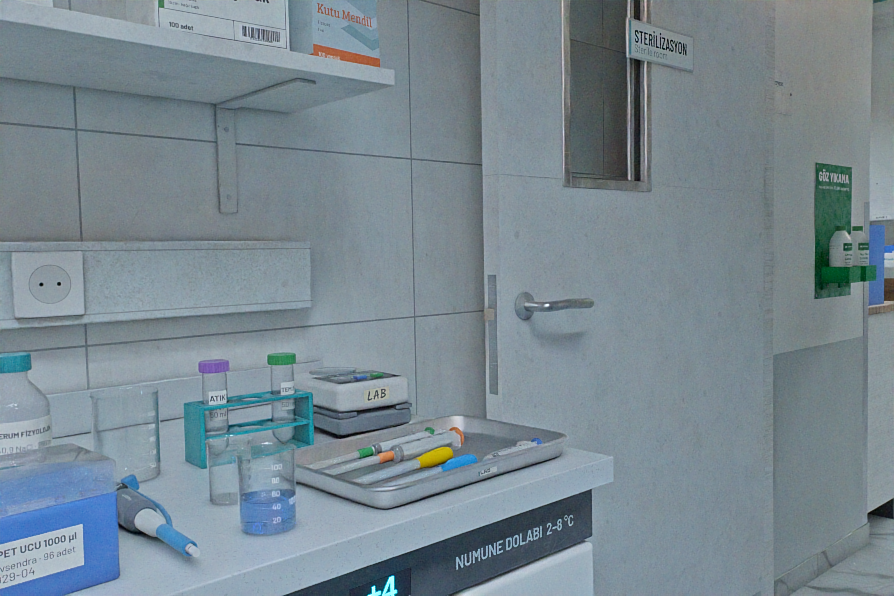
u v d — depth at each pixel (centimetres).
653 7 173.0
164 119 119.7
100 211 113.8
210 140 124.7
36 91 107.9
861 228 280.7
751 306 204.9
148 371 119.1
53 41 88.0
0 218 105.4
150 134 118.3
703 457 191.8
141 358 118.3
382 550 71.0
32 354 108.4
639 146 173.8
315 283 138.2
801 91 262.0
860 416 302.5
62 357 111.0
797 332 265.3
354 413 105.1
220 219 126.1
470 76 161.7
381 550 70.9
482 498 79.3
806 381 270.6
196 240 123.5
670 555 183.5
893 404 333.5
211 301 120.2
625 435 171.0
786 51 254.1
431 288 156.3
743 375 203.2
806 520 273.3
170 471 91.1
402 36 149.7
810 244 270.0
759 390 208.8
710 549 194.9
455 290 160.6
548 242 152.9
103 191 114.0
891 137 498.6
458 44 159.3
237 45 97.1
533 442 93.7
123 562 64.2
